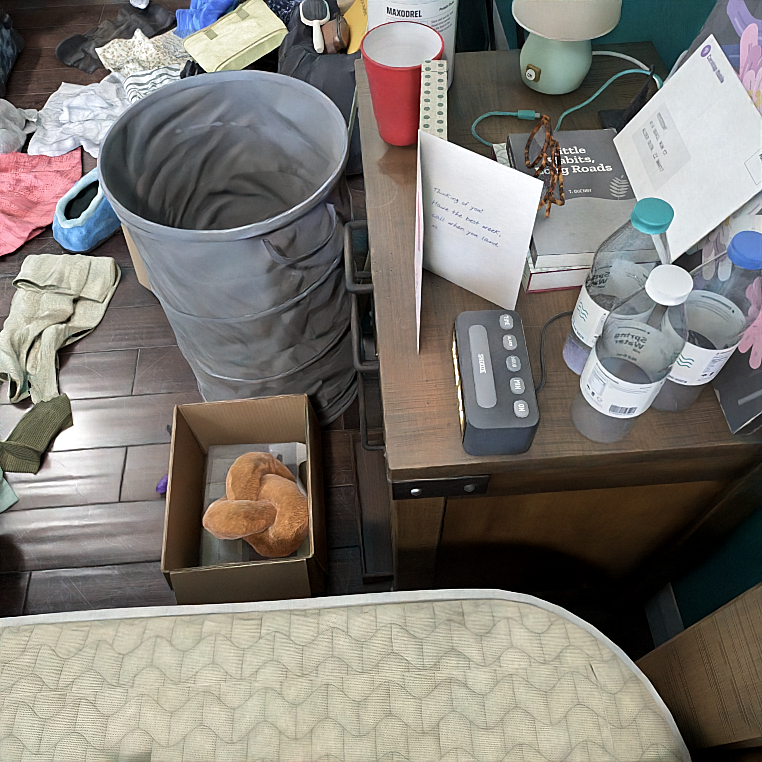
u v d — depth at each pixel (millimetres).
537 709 460
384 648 484
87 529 1318
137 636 497
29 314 1572
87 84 2115
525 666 475
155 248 977
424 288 741
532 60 896
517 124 890
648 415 648
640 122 750
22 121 1975
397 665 477
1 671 484
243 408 1257
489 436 590
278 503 1131
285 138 1206
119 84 2091
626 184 745
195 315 1085
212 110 1161
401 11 811
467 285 733
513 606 509
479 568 965
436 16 820
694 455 643
